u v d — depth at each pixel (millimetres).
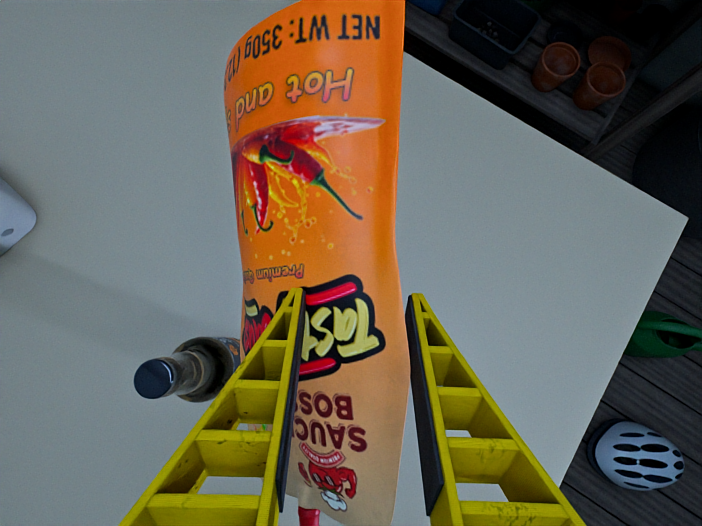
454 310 532
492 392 514
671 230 567
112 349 503
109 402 491
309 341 154
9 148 546
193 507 90
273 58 156
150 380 291
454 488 96
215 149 559
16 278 514
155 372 293
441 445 104
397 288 142
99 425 486
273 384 116
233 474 114
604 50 1358
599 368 526
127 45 583
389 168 146
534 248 553
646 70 1591
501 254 549
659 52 1453
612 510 1323
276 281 158
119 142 555
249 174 165
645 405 1391
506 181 570
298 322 136
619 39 1349
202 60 584
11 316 505
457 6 1252
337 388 149
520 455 105
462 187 565
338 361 149
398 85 146
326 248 150
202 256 530
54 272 518
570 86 1331
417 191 561
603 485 1336
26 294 511
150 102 568
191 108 569
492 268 545
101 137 555
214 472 113
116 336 506
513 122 588
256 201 162
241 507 90
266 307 164
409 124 580
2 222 477
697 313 1461
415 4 1355
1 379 491
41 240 525
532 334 530
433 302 532
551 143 584
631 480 1239
